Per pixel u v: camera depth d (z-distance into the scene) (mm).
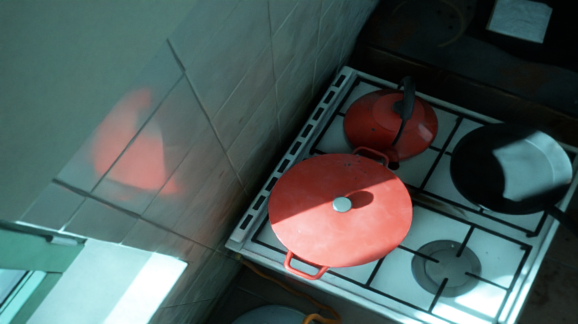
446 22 1311
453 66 1271
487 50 1286
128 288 854
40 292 780
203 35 468
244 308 1858
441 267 1096
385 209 924
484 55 1281
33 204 367
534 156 1149
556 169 1131
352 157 966
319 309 1859
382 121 1036
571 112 1233
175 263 868
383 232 914
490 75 1264
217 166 768
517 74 1265
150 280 858
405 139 1059
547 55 1280
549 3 1329
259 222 1146
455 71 1266
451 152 1203
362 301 1086
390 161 1008
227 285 1790
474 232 1143
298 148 1151
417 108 1045
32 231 705
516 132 1151
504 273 1115
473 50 1286
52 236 705
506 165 1142
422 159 1197
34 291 762
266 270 1901
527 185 1127
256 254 1115
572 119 1270
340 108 1196
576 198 1999
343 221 910
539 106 1277
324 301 1868
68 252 791
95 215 473
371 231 910
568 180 1090
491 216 1114
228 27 511
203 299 1436
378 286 1103
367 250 906
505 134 1165
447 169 1190
